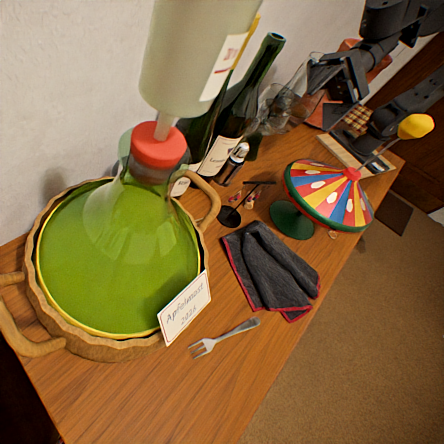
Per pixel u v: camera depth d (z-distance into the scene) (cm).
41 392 31.9
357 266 147.0
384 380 112.7
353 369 112.8
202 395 35.0
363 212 44.6
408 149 178.5
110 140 43.7
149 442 31.1
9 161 32.4
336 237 56.9
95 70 31.1
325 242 55.4
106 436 30.7
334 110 52.3
